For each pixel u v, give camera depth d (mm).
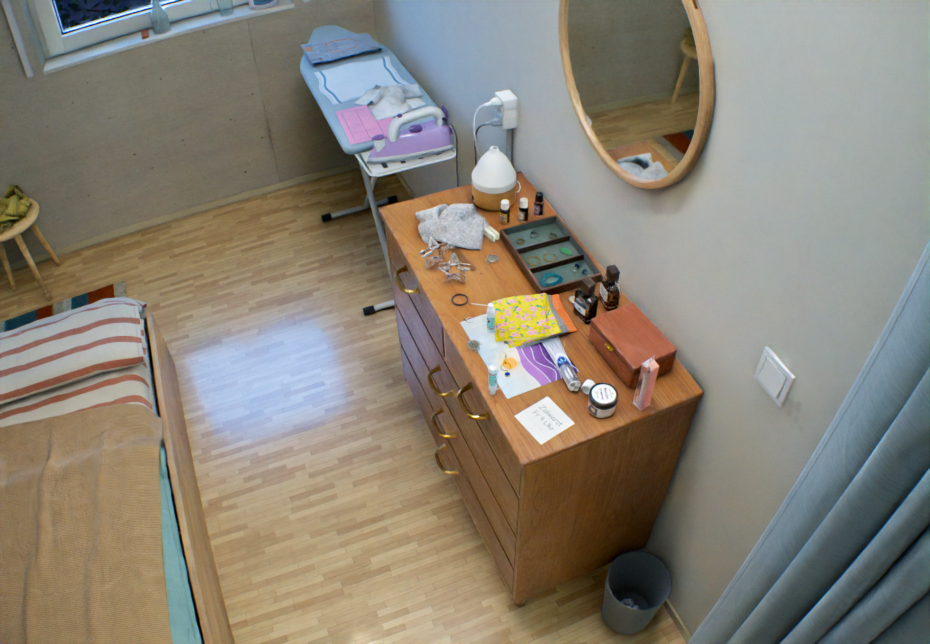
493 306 1740
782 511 1275
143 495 1775
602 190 1780
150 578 1603
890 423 916
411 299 2071
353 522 2356
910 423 859
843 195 1041
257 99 3322
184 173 3415
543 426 1519
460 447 2031
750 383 1425
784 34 1044
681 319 1611
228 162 3480
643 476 1749
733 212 1321
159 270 3275
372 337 2945
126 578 1597
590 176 1816
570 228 2020
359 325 2994
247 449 2565
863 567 986
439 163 3006
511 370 1629
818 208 1103
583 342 1684
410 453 2548
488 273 1858
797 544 1189
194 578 1848
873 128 941
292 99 3398
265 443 2584
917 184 896
